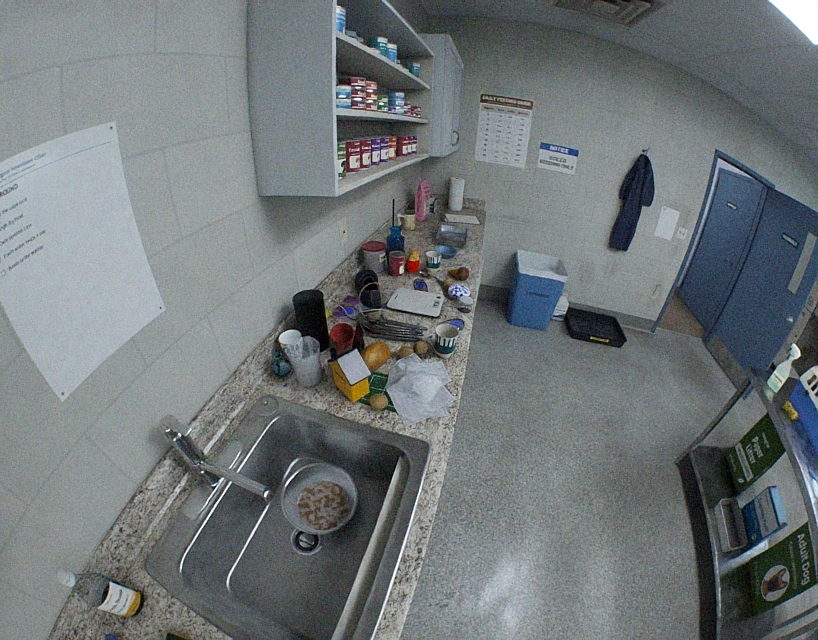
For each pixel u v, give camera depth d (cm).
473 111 214.3
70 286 31.1
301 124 61.0
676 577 81.3
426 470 68.1
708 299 270.2
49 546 20.0
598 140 193.3
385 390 89.0
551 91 184.3
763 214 145.8
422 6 153.0
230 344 76.7
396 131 158.3
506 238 270.0
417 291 133.4
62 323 30.2
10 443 18.4
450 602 99.0
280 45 49.8
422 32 172.2
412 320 118.7
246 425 75.5
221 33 42.1
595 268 256.1
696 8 44.4
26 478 20.0
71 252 30.1
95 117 26.3
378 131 142.9
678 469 138.0
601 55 150.1
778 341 134.9
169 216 49.7
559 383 212.1
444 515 136.1
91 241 33.6
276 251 89.8
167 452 55.3
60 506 25.8
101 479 37.1
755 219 162.2
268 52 51.2
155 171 43.0
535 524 128.2
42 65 11.6
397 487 68.0
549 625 82.9
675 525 107.5
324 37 47.5
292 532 70.6
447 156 243.4
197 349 64.8
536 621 85.9
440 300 127.8
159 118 39.1
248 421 76.6
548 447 167.4
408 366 95.2
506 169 234.7
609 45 141.8
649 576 88.5
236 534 62.1
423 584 106.8
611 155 195.9
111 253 38.3
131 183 38.7
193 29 35.2
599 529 119.3
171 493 54.6
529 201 244.0
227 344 75.5
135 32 24.2
